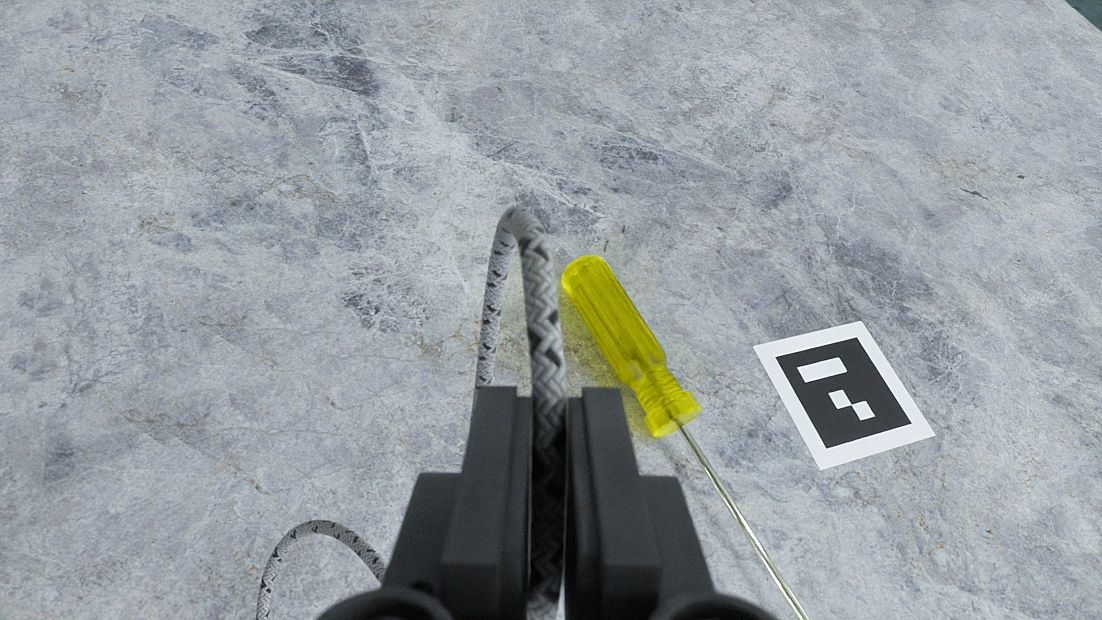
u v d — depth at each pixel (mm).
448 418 343
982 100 567
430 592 66
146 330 344
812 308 418
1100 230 499
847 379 392
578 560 63
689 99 510
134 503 299
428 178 428
